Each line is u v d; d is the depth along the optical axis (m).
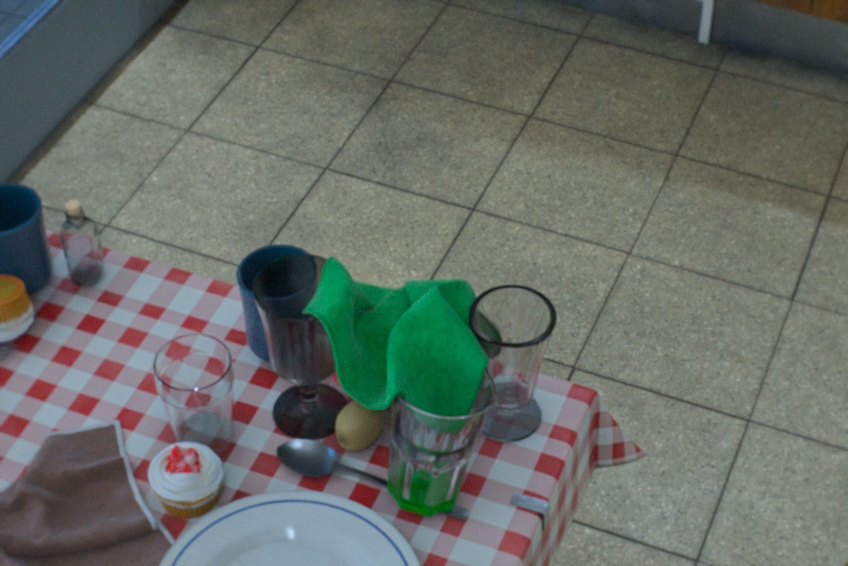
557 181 2.904
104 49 3.089
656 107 3.067
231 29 3.248
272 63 3.163
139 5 3.169
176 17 3.280
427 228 2.810
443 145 2.977
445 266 2.739
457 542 1.396
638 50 3.205
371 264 2.742
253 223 2.817
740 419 2.493
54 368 1.542
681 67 3.162
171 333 1.578
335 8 3.304
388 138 2.992
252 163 2.937
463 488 1.439
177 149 2.966
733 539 2.323
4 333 1.541
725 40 3.216
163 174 2.914
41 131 2.955
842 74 3.153
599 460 1.598
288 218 2.829
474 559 1.382
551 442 1.479
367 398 1.365
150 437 1.480
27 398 1.514
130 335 1.575
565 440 1.481
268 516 1.391
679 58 3.185
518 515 1.417
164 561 1.352
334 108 3.057
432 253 2.763
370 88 3.104
